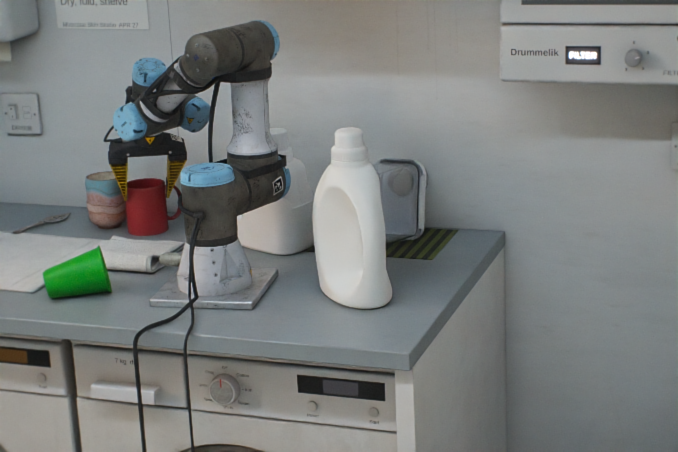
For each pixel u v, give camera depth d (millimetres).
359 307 2293
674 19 2301
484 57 2598
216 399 2314
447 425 2350
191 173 2333
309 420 2289
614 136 2558
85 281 2395
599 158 2580
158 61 2555
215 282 2350
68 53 2892
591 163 2587
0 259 2635
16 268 2578
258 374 2297
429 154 2689
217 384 2305
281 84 2751
